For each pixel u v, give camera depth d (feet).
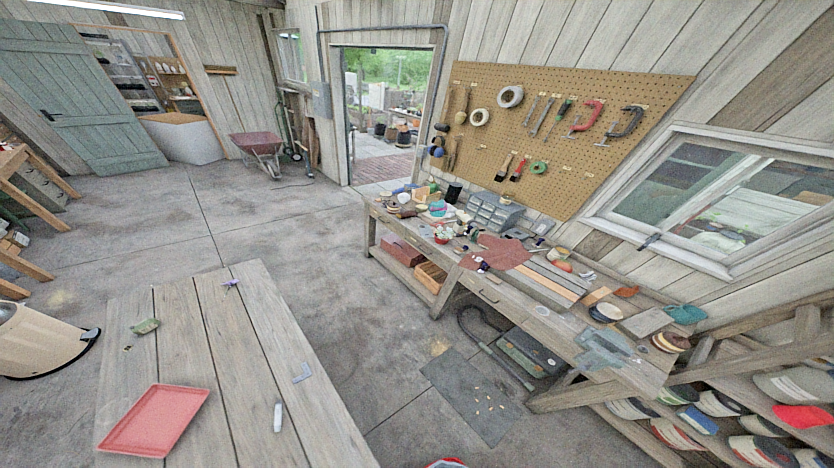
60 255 7.165
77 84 9.334
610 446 4.365
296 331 3.186
